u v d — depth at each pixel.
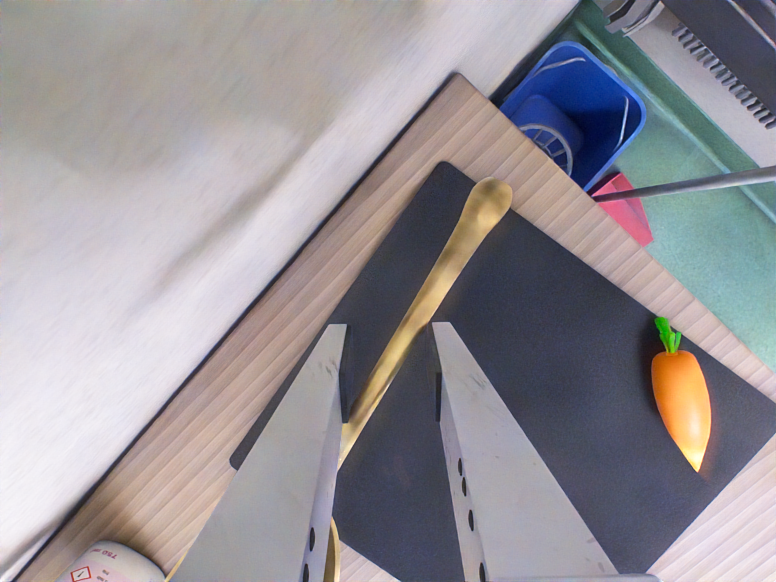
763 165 1.114
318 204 0.362
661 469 0.440
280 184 0.244
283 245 0.369
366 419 0.148
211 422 0.461
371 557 0.469
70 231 0.123
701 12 0.192
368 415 0.148
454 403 0.118
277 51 0.141
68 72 0.086
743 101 0.882
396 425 0.447
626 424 0.435
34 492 0.301
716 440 0.433
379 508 0.460
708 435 0.395
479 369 0.134
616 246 0.416
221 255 0.251
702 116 1.130
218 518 0.085
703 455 0.436
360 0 0.162
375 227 0.424
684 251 1.265
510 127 0.405
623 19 0.909
